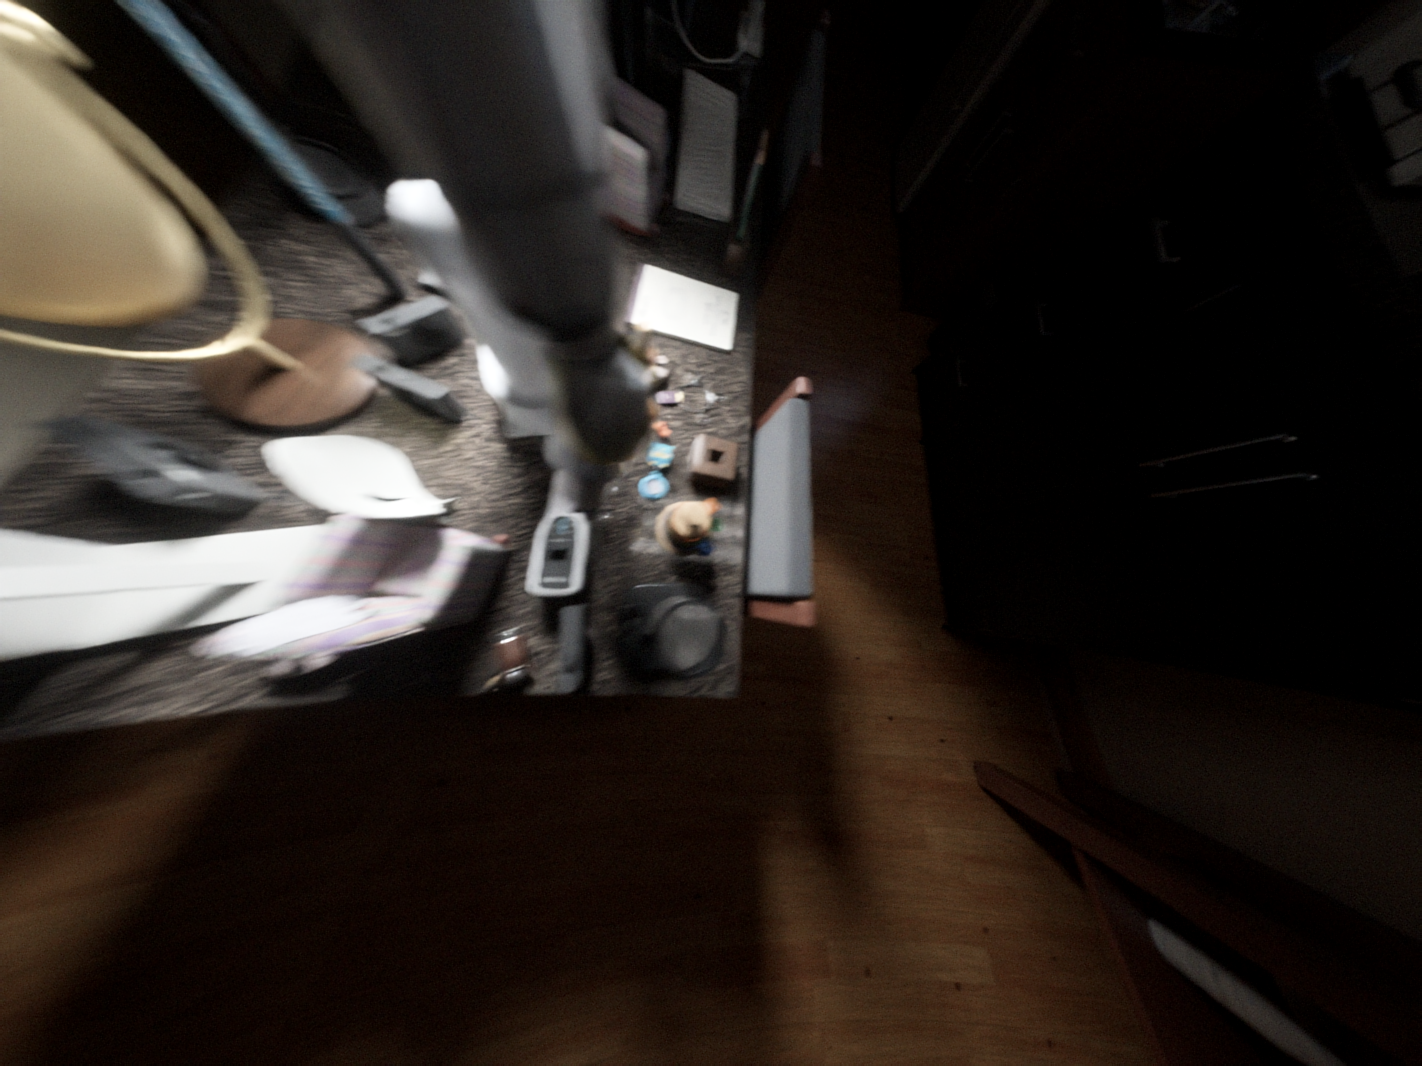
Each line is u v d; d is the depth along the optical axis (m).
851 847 1.135
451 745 0.986
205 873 0.876
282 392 0.446
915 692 1.320
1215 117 1.306
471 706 1.015
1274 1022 0.917
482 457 0.493
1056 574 1.089
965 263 1.656
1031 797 1.124
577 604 0.467
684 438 0.572
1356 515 0.759
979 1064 1.085
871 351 1.774
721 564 0.526
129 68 1.324
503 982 0.910
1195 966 0.982
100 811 0.879
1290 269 0.869
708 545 0.511
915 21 2.527
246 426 0.449
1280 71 1.246
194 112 1.331
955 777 1.267
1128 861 0.961
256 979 0.857
